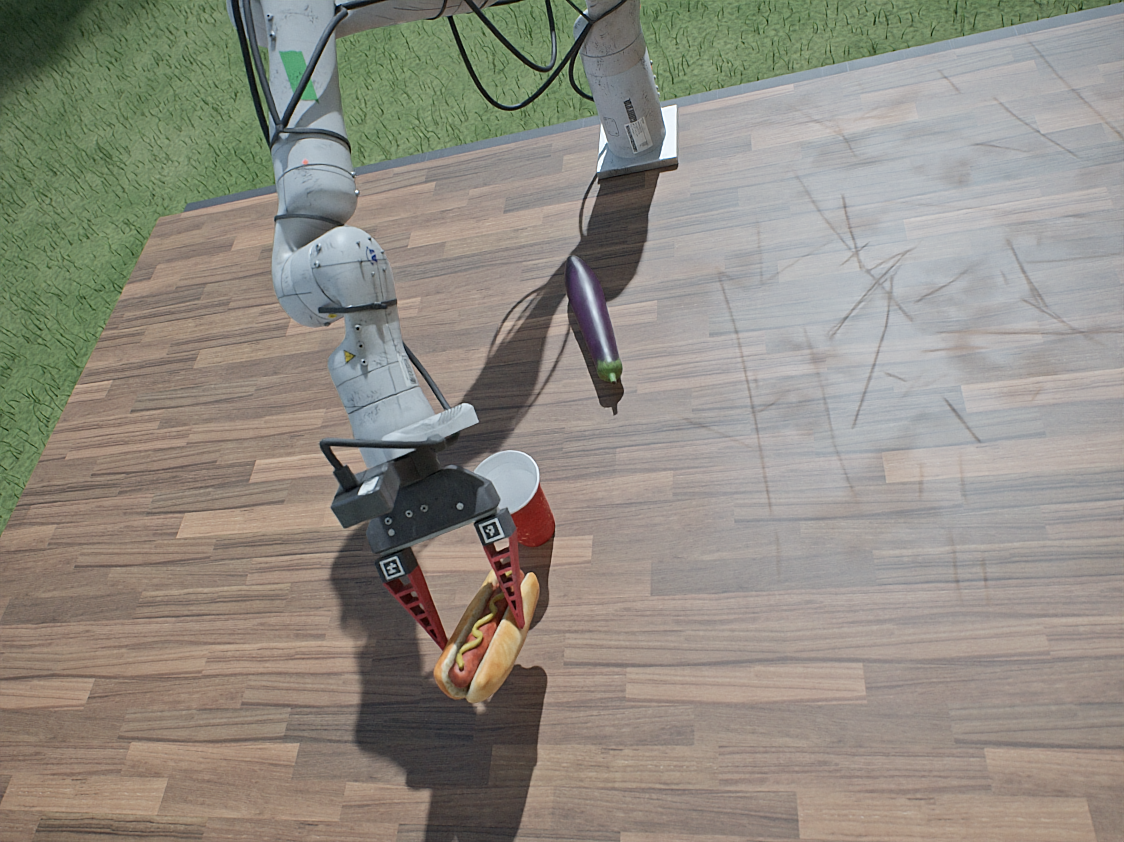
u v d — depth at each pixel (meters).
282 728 0.911
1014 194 1.018
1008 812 0.675
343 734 0.885
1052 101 1.083
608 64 1.120
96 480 1.226
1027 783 0.682
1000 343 0.911
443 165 1.407
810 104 1.219
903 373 0.926
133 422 1.274
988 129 1.089
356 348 0.710
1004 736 0.705
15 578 1.162
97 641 1.056
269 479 1.123
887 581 0.806
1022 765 0.690
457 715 0.860
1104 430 0.825
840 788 0.720
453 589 0.944
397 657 0.917
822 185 1.122
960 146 1.087
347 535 1.031
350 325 0.703
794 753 0.746
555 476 0.988
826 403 0.934
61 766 0.968
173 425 1.243
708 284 1.084
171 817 0.891
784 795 0.730
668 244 1.146
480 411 1.079
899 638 0.773
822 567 0.832
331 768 0.868
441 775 0.830
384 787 0.840
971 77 1.151
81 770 0.957
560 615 0.887
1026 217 0.994
